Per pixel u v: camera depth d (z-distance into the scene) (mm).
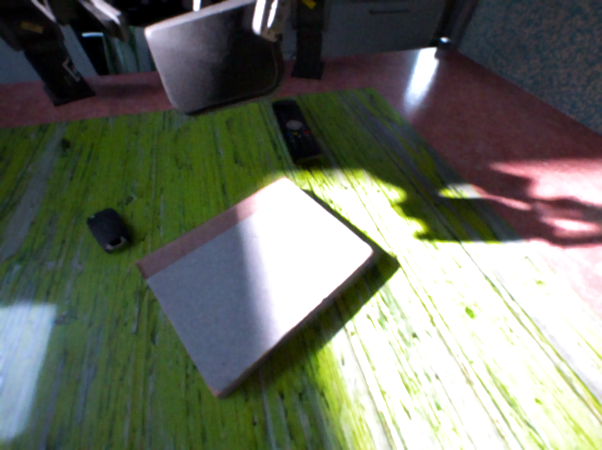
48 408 231
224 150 466
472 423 236
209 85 226
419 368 262
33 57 486
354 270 299
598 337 287
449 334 283
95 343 264
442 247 354
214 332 252
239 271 293
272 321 260
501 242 363
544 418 240
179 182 411
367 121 543
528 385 256
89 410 231
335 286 286
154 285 279
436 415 238
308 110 562
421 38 1832
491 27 714
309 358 263
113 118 515
